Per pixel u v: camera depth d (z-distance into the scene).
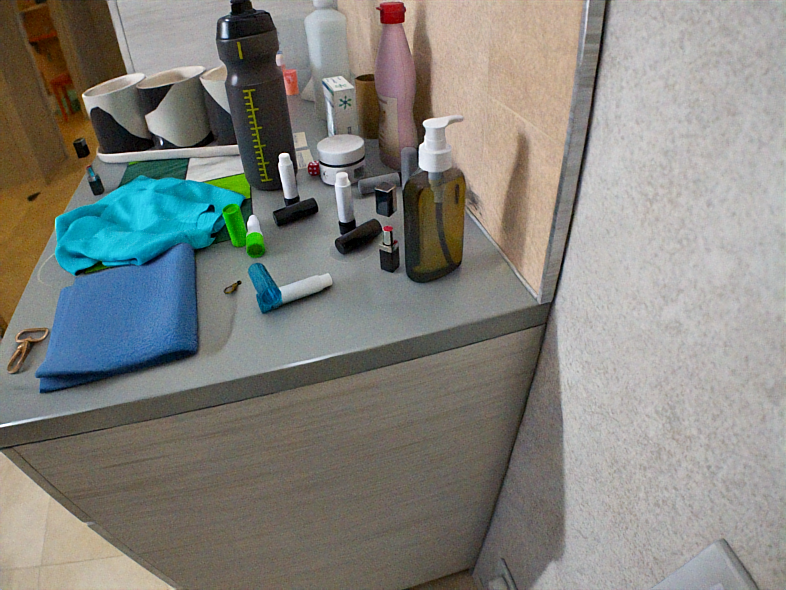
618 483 0.372
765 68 0.173
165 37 0.977
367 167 0.653
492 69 0.410
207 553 0.572
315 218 0.556
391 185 0.420
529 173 0.396
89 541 1.064
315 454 0.478
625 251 0.314
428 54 0.555
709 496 0.262
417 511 0.651
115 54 4.284
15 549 1.018
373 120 0.708
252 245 0.493
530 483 0.572
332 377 0.407
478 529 0.789
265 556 0.621
